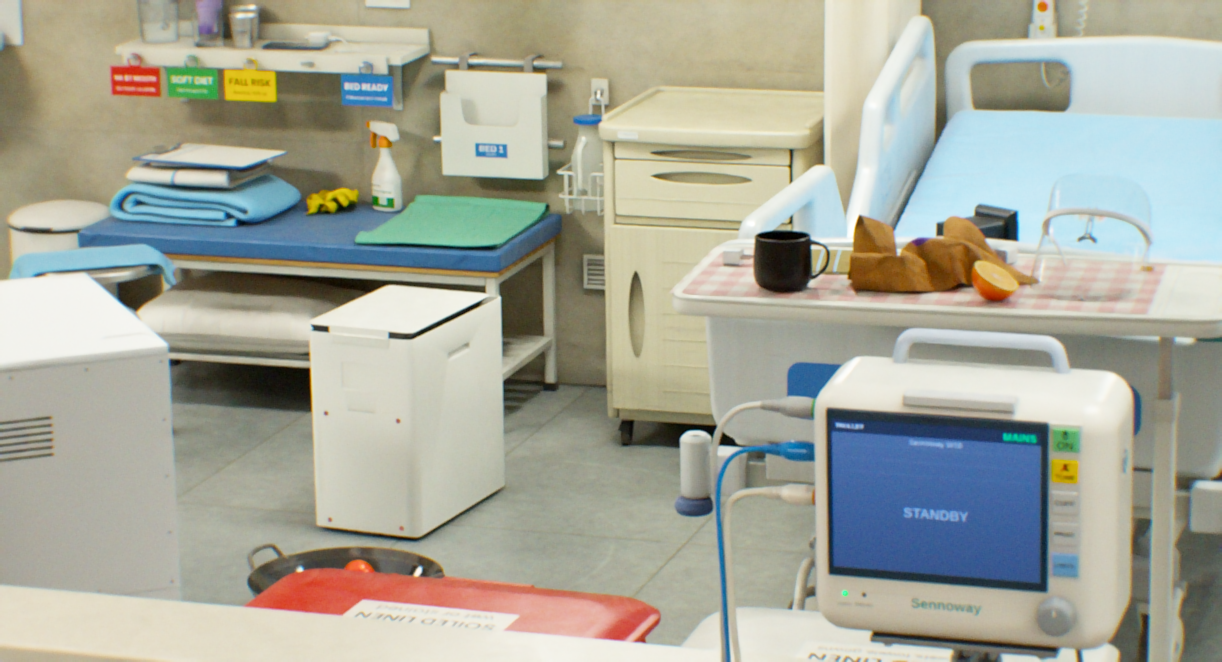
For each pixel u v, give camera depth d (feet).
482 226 26.600
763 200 24.993
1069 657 12.273
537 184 27.283
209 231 26.706
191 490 24.783
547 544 23.357
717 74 26.592
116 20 28.105
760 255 17.788
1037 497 9.503
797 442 9.883
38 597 12.013
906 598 9.724
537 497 24.472
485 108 27.024
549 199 27.282
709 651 11.335
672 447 25.718
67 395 20.031
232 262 26.528
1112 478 9.477
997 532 9.570
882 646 12.419
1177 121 24.521
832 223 22.233
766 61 26.442
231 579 22.698
